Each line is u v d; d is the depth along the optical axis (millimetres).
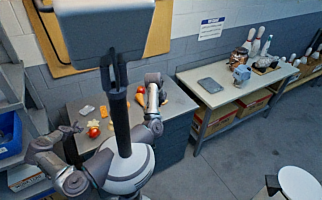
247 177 1933
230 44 2085
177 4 1438
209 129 1958
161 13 1396
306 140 2359
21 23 1008
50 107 1397
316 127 2546
